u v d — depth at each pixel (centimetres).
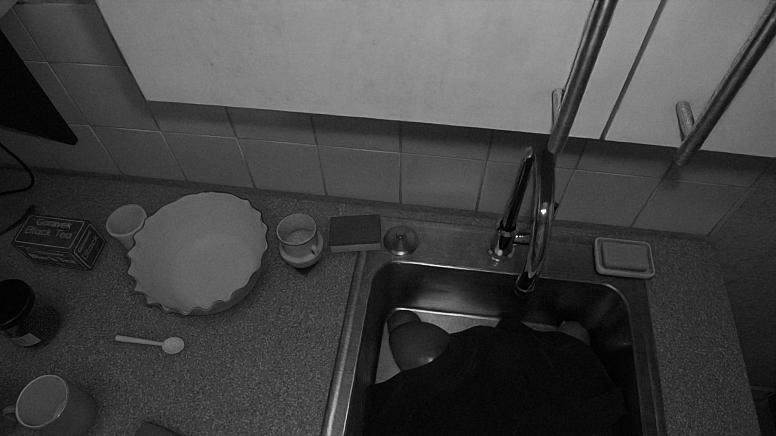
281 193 105.5
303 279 92.3
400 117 41.7
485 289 97.5
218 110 86.7
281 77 39.9
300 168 96.8
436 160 89.5
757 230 93.2
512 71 36.4
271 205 102.3
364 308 88.5
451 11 33.1
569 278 91.3
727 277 107.7
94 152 101.9
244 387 80.9
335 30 35.6
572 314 100.3
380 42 35.9
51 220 91.8
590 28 28.2
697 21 31.0
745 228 93.3
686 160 35.0
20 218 100.7
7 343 85.5
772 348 133.2
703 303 88.0
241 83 41.0
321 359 83.5
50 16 74.4
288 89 40.9
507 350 91.6
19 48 80.7
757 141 38.1
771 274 104.4
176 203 90.4
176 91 42.8
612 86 36.1
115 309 89.2
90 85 85.8
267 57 38.4
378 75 38.4
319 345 84.9
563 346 95.1
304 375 82.0
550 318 102.7
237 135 91.5
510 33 33.8
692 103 36.2
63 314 88.7
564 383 86.9
